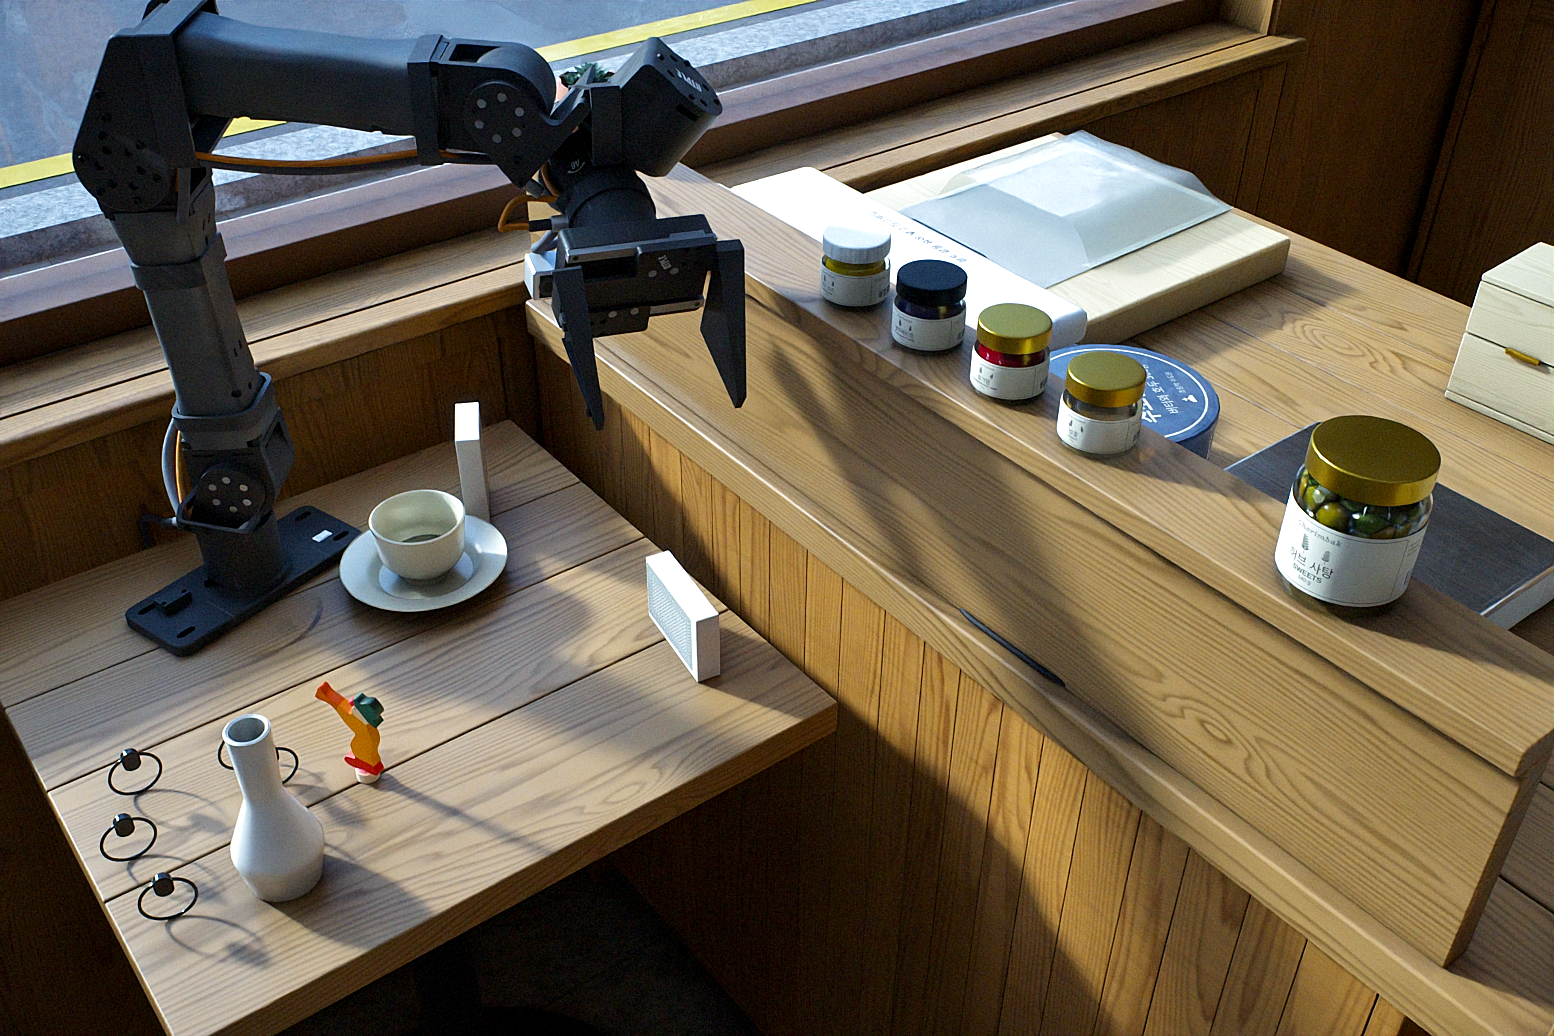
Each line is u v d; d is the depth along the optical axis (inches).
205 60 37.69
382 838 40.14
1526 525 44.14
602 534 51.19
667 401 49.16
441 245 57.30
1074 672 37.61
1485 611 36.67
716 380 46.65
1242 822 34.61
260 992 36.18
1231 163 81.92
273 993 36.16
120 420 47.99
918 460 39.68
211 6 39.75
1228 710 33.69
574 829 40.47
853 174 63.20
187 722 43.61
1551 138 88.41
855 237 39.69
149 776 41.86
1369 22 83.61
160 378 49.20
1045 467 34.92
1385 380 50.78
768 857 57.35
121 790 41.43
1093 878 40.92
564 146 40.15
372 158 38.53
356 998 69.59
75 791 41.38
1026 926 44.50
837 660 47.80
